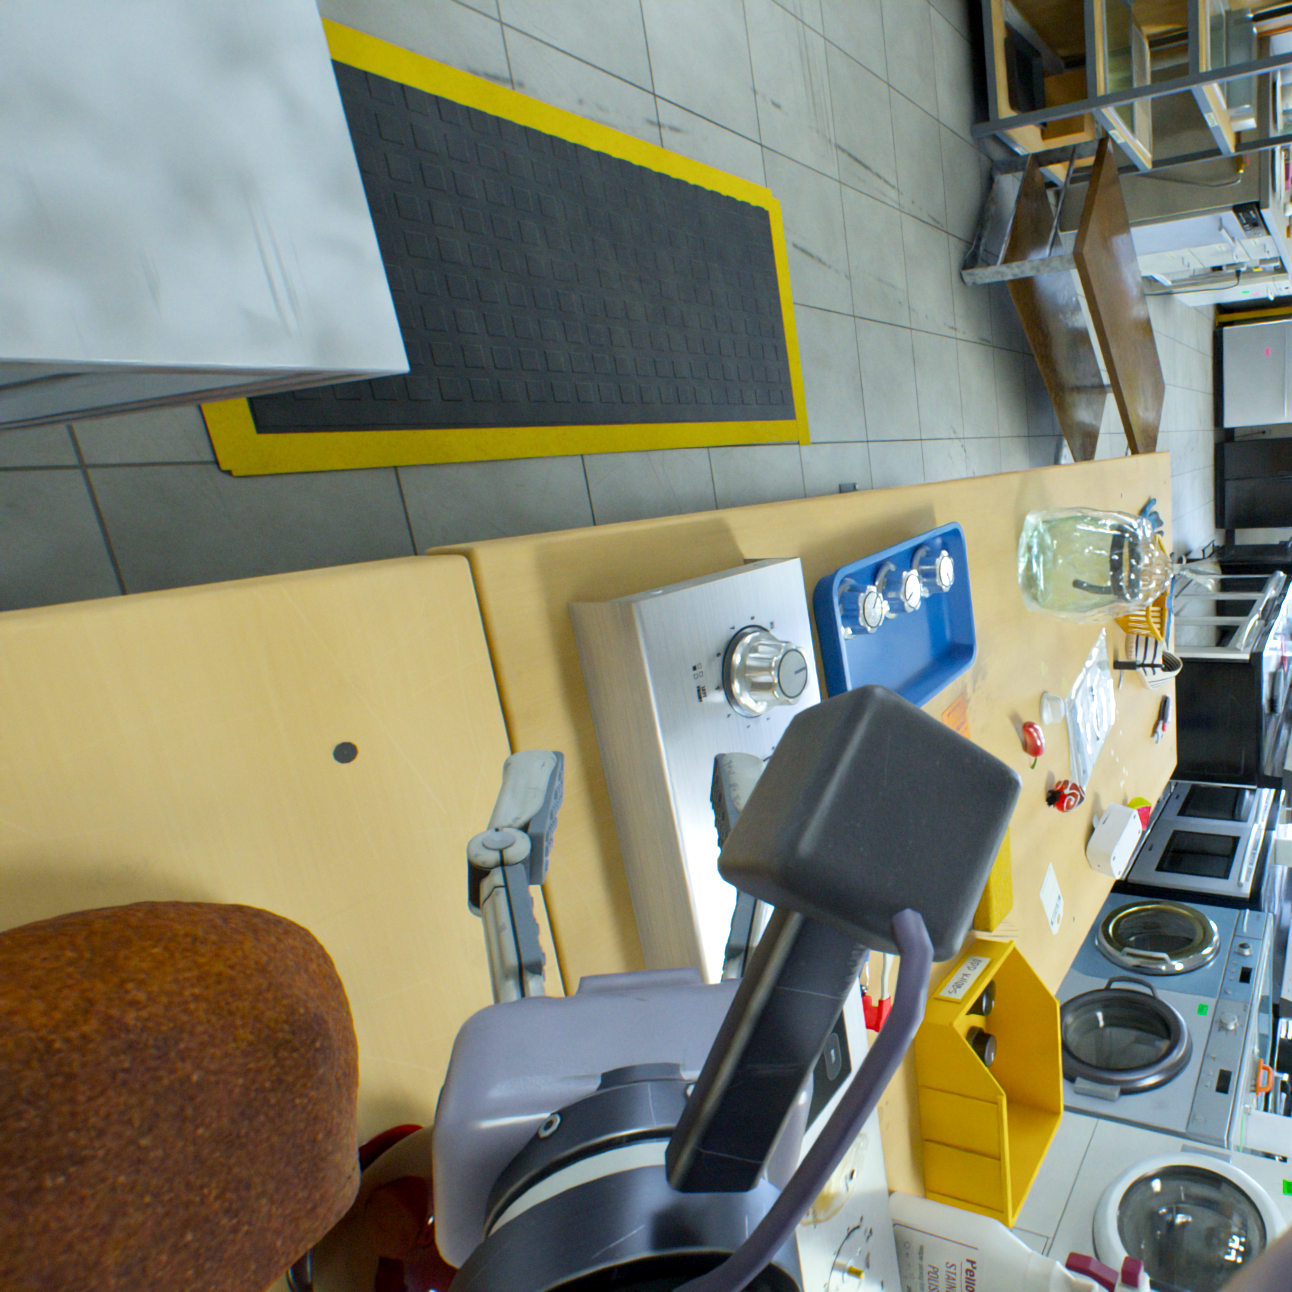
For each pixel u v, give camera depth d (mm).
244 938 274
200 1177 239
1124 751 1696
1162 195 3684
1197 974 3457
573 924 491
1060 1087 1032
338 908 339
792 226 2054
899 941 83
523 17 1388
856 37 2290
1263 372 7895
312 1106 270
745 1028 100
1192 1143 2642
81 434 922
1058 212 2877
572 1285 102
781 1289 117
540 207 1422
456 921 384
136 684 281
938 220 2760
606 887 512
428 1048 374
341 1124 281
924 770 92
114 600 289
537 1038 135
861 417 2363
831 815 86
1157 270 4791
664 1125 124
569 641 483
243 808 309
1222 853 4884
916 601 799
